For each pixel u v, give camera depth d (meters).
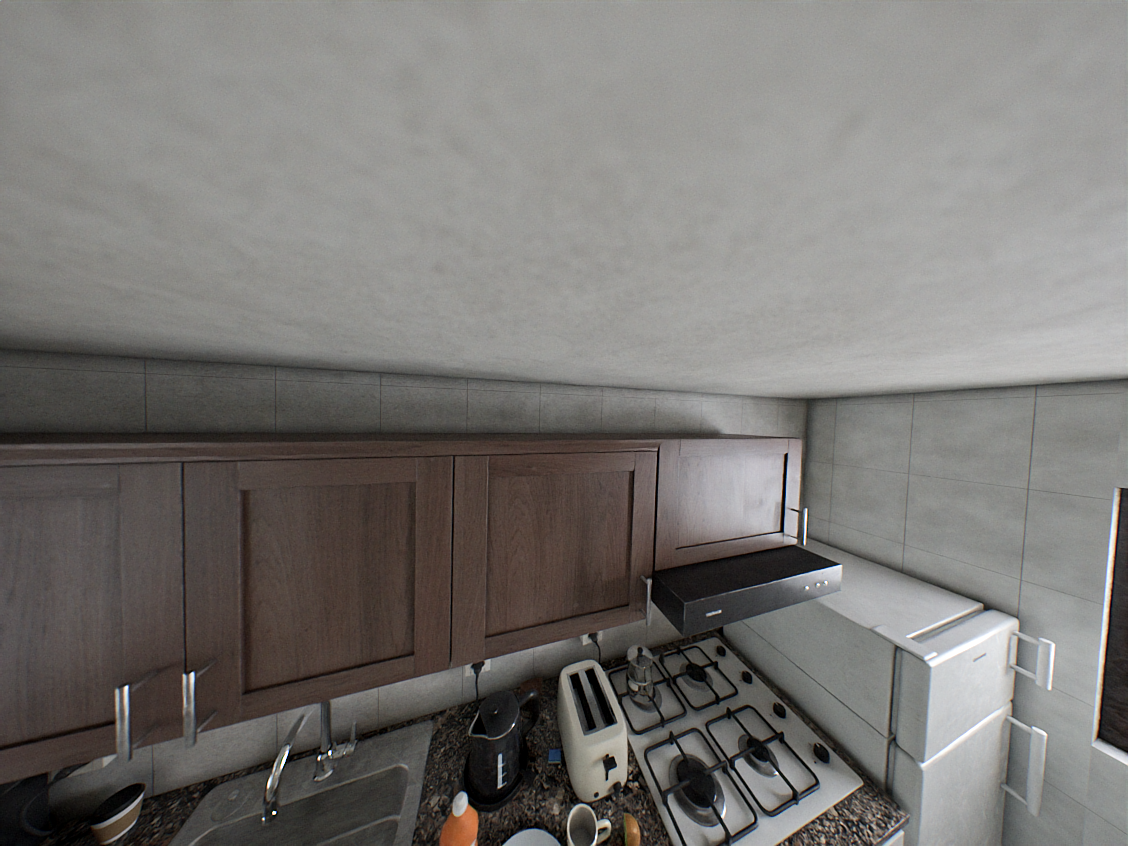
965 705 0.722
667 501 0.746
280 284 0.272
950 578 0.963
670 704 0.912
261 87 0.109
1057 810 0.775
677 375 0.755
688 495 0.778
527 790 0.697
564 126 0.122
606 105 0.113
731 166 0.139
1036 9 0.085
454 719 0.860
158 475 0.429
